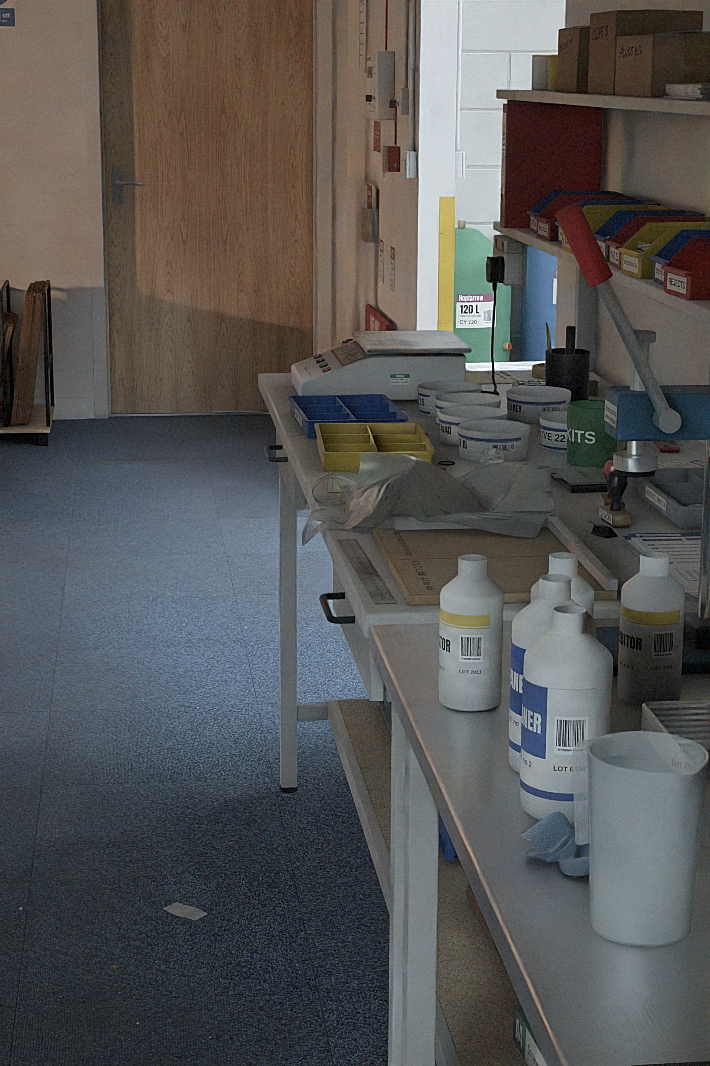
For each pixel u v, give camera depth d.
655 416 1.953
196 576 5.851
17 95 8.116
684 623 2.064
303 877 3.680
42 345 8.374
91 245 8.284
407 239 6.610
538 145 3.691
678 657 1.884
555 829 1.521
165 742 4.411
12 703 4.675
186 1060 3.002
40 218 8.246
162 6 8.176
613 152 3.801
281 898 3.586
